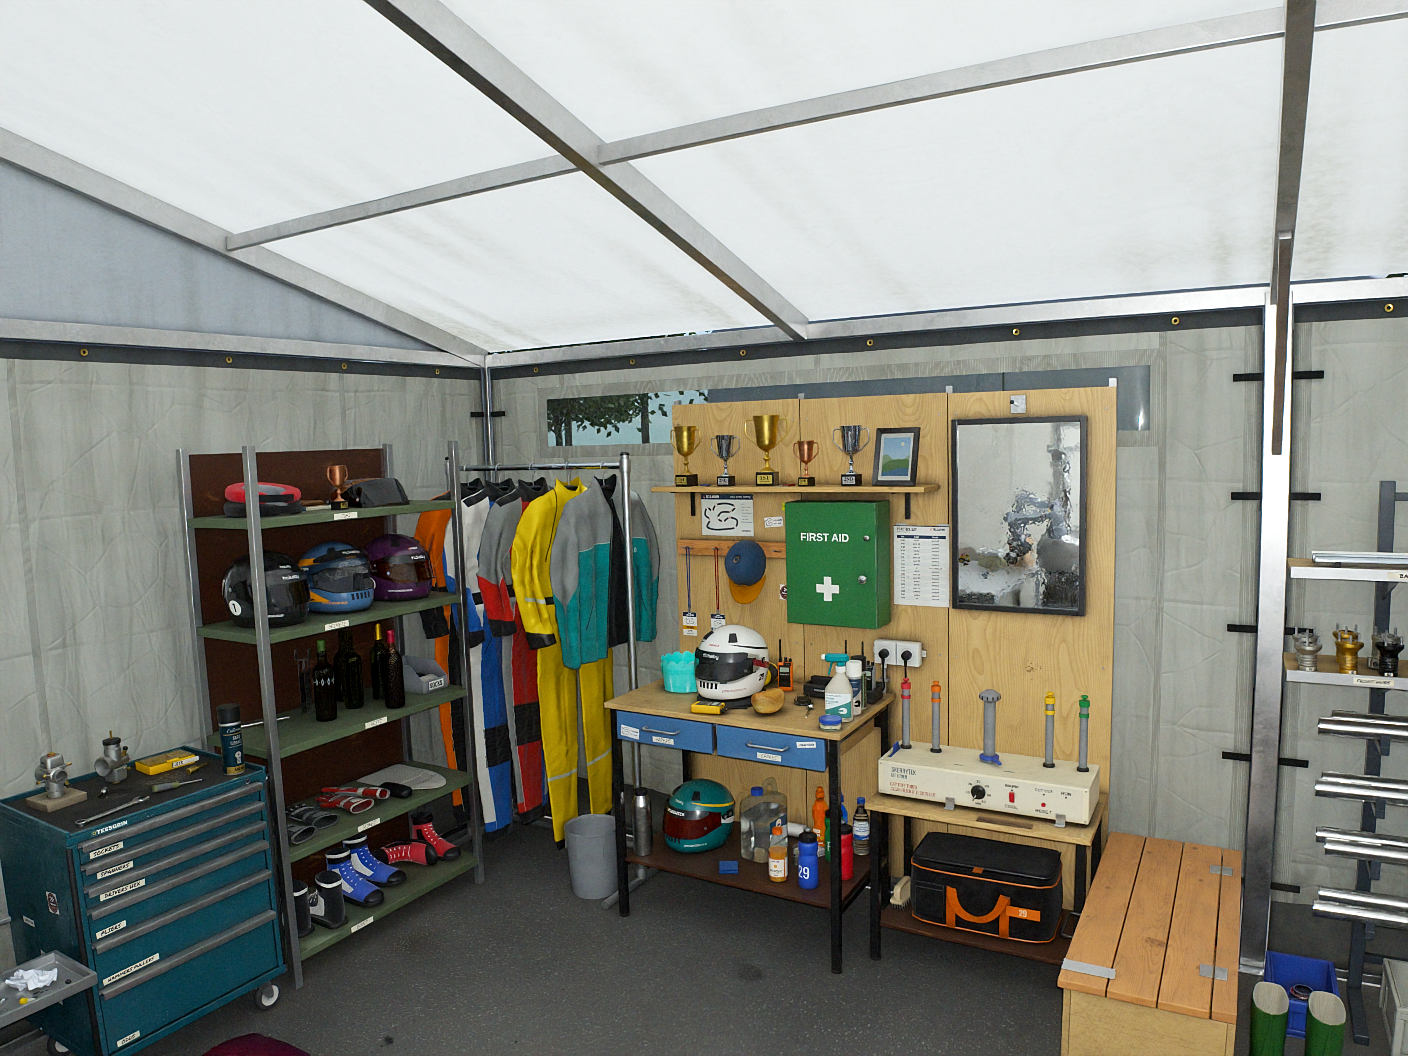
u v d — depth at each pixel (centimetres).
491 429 454.1
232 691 336.3
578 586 357.9
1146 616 320.4
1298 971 291.9
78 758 295.8
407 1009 302.9
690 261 325.0
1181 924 255.9
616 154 246.2
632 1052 279.1
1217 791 312.0
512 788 443.9
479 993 312.0
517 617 388.3
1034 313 324.0
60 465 289.2
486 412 452.8
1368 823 281.6
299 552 360.1
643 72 215.3
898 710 356.6
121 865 255.0
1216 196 244.0
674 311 374.6
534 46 212.0
